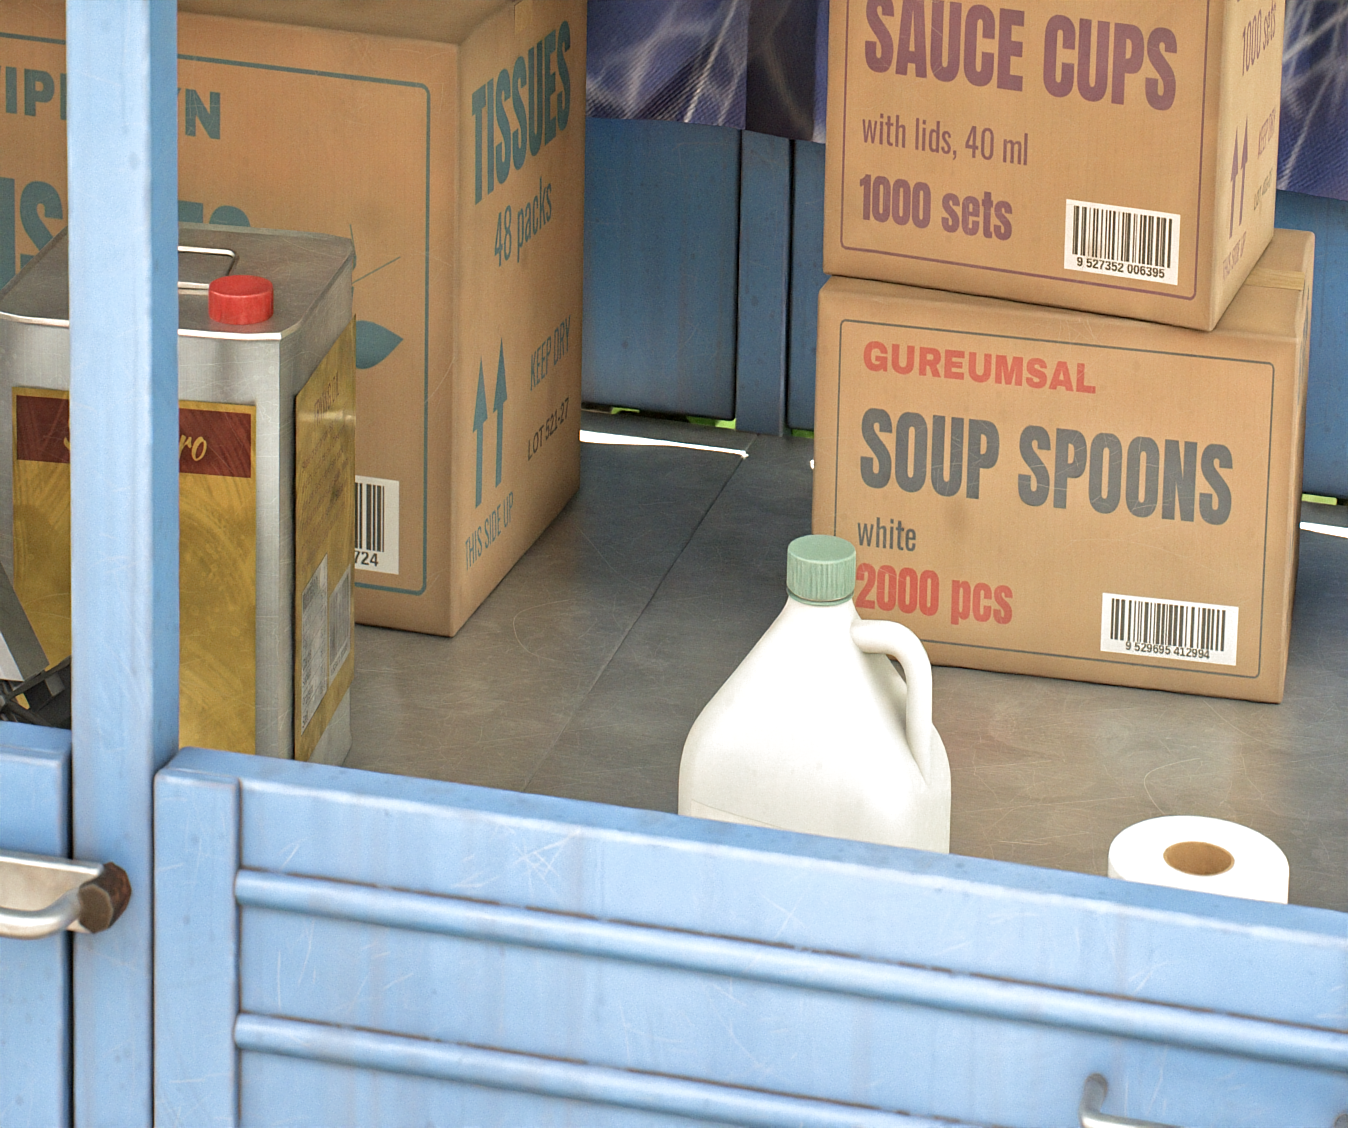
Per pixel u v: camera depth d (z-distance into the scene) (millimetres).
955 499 3266
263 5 3291
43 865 2190
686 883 2135
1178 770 3134
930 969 2115
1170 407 3224
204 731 2886
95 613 2175
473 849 2158
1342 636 3406
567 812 2159
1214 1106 2096
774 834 2146
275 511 2857
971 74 3220
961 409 3251
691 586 3436
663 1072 2159
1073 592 3266
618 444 3754
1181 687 3270
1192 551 3244
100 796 2195
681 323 3801
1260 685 3260
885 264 3275
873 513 3280
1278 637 3249
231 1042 2201
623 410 5080
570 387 3586
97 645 2179
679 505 3614
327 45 3232
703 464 3715
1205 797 3090
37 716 2618
